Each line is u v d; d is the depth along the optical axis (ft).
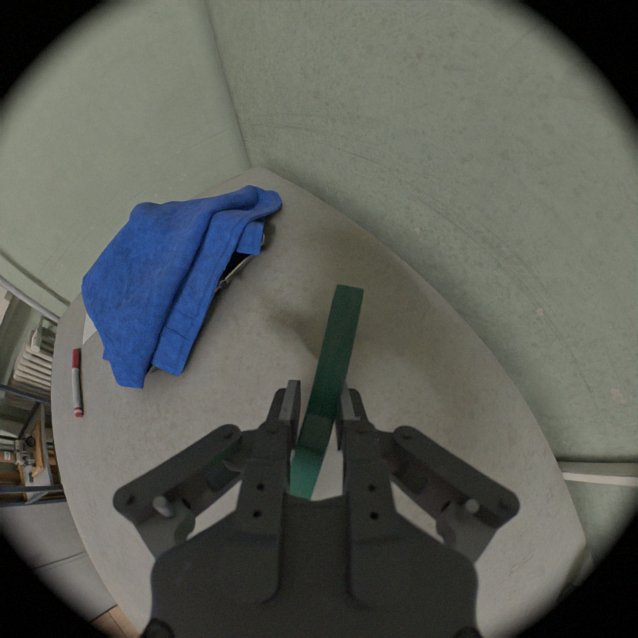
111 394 0.567
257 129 1.068
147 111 0.659
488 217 0.375
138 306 0.494
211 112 1.004
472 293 0.572
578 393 0.224
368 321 0.628
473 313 0.608
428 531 0.298
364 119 0.477
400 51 0.180
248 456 0.213
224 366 0.600
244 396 0.553
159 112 0.734
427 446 0.186
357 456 0.189
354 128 0.541
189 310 0.603
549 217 0.208
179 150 1.128
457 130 0.280
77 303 0.906
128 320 0.468
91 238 1.062
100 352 0.670
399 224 0.713
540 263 0.288
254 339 0.635
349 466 0.166
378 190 0.686
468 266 0.534
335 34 0.211
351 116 0.504
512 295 0.419
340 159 0.728
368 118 0.463
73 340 0.738
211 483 0.187
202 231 0.589
